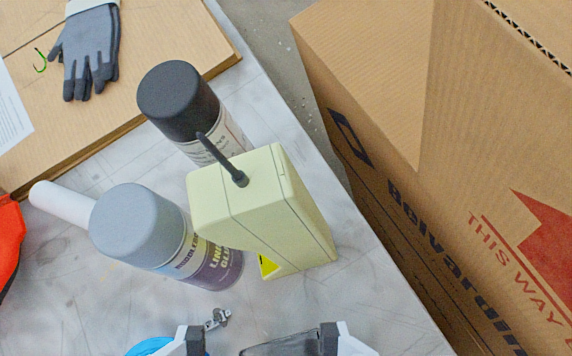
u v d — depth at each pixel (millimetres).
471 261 511
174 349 221
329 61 572
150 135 621
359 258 489
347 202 517
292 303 488
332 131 855
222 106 422
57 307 554
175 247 366
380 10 585
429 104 320
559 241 261
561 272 284
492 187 306
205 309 508
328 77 600
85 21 681
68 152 611
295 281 496
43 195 575
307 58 649
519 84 205
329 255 463
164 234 347
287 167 300
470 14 208
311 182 537
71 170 631
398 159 529
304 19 608
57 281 568
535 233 286
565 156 206
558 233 257
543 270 309
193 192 307
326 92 672
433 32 251
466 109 271
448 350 435
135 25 678
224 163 266
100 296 546
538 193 251
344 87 554
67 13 694
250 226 320
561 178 220
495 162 278
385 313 462
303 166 547
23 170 618
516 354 585
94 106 635
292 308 486
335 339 236
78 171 627
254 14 1838
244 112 598
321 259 471
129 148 621
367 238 496
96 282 554
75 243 583
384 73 547
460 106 276
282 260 432
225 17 672
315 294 486
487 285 511
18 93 684
